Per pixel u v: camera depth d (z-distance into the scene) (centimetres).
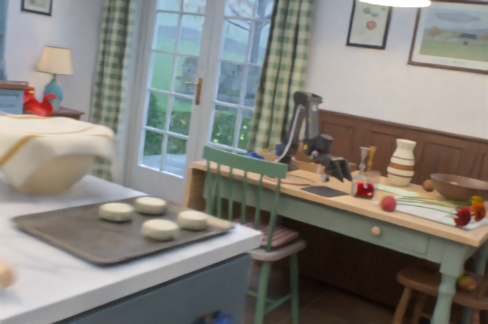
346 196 240.0
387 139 348.7
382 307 319.4
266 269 246.1
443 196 272.5
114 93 463.9
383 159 350.6
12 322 65.3
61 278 77.1
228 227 107.2
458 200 255.4
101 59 469.2
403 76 345.1
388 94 350.9
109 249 90.3
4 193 112.9
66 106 462.9
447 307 212.2
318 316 295.3
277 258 246.8
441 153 331.1
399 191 265.0
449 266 209.4
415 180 340.3
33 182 112.9
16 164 105.8
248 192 257.3
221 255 100.8
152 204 112.1
